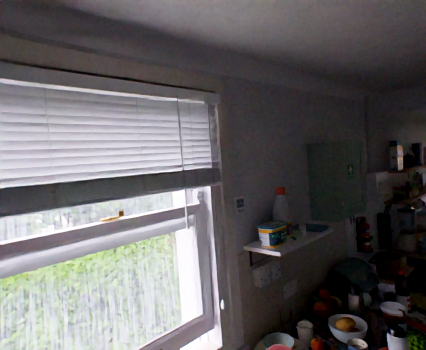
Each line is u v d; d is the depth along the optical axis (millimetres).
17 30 942
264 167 1770
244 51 1465
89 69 1062
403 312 1666
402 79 2369
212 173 1446
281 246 1564
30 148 932
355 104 2693
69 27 1027
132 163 1154
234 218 1552
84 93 1034
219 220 1502
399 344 1446
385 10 1159
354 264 2314
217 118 1489
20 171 907
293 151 1987
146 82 1228
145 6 986
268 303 1749
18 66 889
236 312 1545
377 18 1220
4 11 916
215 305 1500
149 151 1215
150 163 1212
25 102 926
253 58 1578
